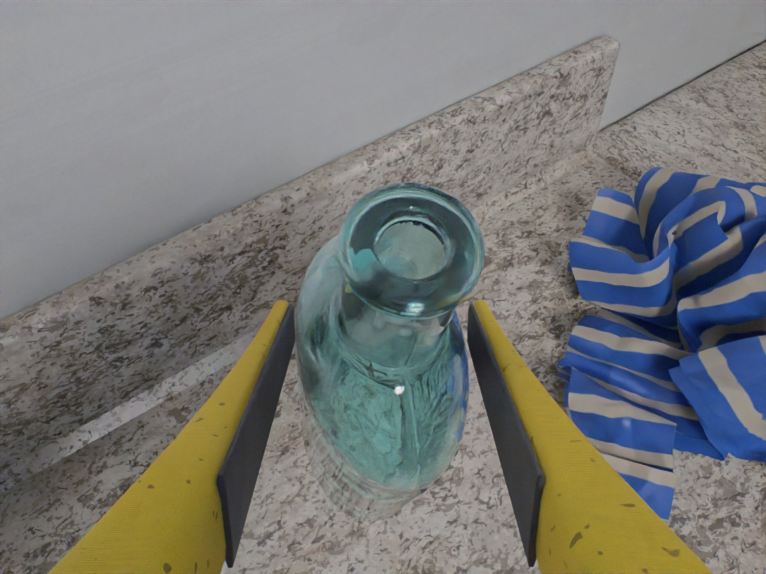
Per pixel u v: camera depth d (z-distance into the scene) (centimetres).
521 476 9.6
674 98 58.6
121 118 29.9
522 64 45.2
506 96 42.7
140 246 35.3
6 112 26.6
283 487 36.0
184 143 32.8
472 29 40.0
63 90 27.4
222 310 39.0
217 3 29.1
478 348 14.0
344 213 40.1
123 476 36.7
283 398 39.7
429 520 34.5
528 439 9.6
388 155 39.2
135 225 34.2
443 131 40.8
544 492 8.7
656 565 6.9
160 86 30.0
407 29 36.9
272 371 12.5
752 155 53.0
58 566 6.9
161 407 39.5
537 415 10.1
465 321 43.0
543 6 42.6
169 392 40.0
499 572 32.6
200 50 30.1
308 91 35.5
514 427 10.2
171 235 36.1
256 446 10.9
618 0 47.2
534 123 46.4
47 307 32.2
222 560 8.9
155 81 29.7
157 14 27.8
